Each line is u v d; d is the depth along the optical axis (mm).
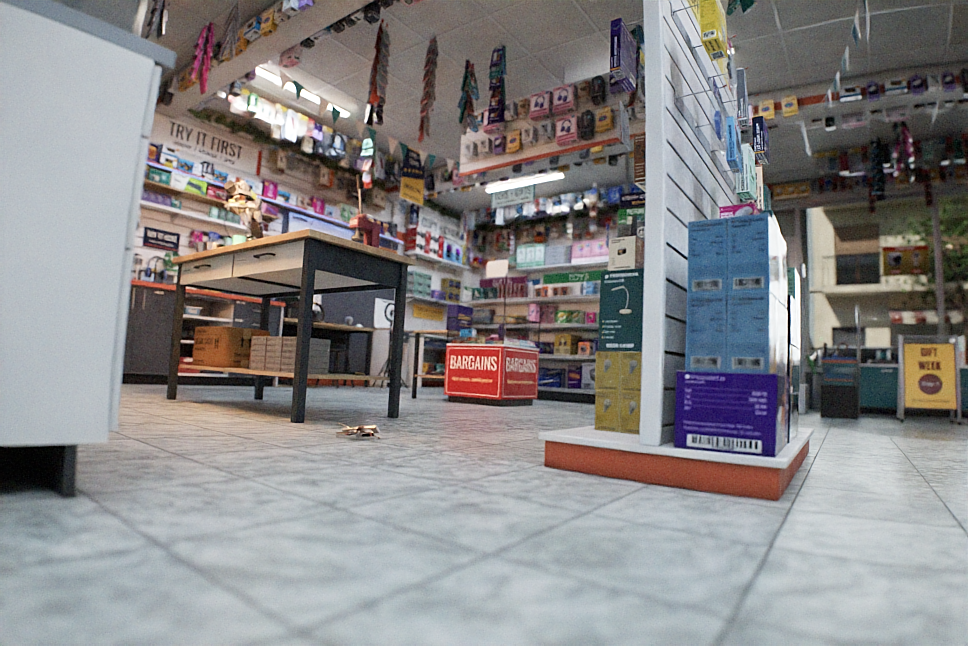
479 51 4222
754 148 2129
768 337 1237
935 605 562
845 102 4063
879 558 758
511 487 1241
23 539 651
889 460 1853
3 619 435
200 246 3147
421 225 8006
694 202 1681
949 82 3529
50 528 711
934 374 3998
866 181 5854
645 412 1372
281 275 2724
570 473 1458
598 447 1455
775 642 507
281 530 824
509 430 2480
